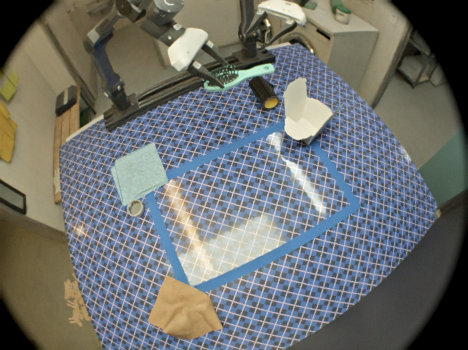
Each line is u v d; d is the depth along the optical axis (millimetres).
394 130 1750
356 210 648
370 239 603
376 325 319
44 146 1400
